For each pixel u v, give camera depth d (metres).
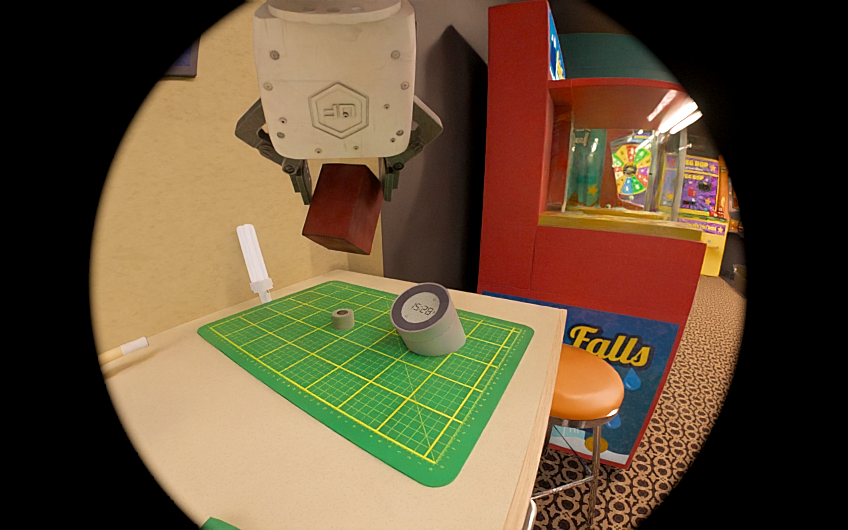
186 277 0.440
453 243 1.117
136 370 0.312
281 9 0.117
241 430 0.242
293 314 0.476
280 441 0.234
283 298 0.545
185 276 0.438
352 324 0.431
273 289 0.595
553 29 0.857
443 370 0.329
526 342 0.386
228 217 0.488
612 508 0.904
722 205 3.532
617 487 0.987
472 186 1.206
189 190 0.422
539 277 1.013
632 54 1.195
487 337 0.401
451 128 0.947
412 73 0.165
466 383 0.307
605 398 0.668
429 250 0.943
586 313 0.964
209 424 0.245
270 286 0.529
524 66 0.838
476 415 0.262
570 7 2.024
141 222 0.367
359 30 0.135
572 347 0.887
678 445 1.118
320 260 0.697
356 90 0.165
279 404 0.278
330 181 0.266
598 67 1.306
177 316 0.434
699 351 1.852
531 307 0.506
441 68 0.825
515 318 0.465
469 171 1.150
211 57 0.395
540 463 1.140
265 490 0.189
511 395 0.292
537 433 0.242
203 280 0.466
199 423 0.245
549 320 0.456
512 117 0.905
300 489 0.192
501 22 0.824
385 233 0.714
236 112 0.461
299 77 0.151
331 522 0.171
